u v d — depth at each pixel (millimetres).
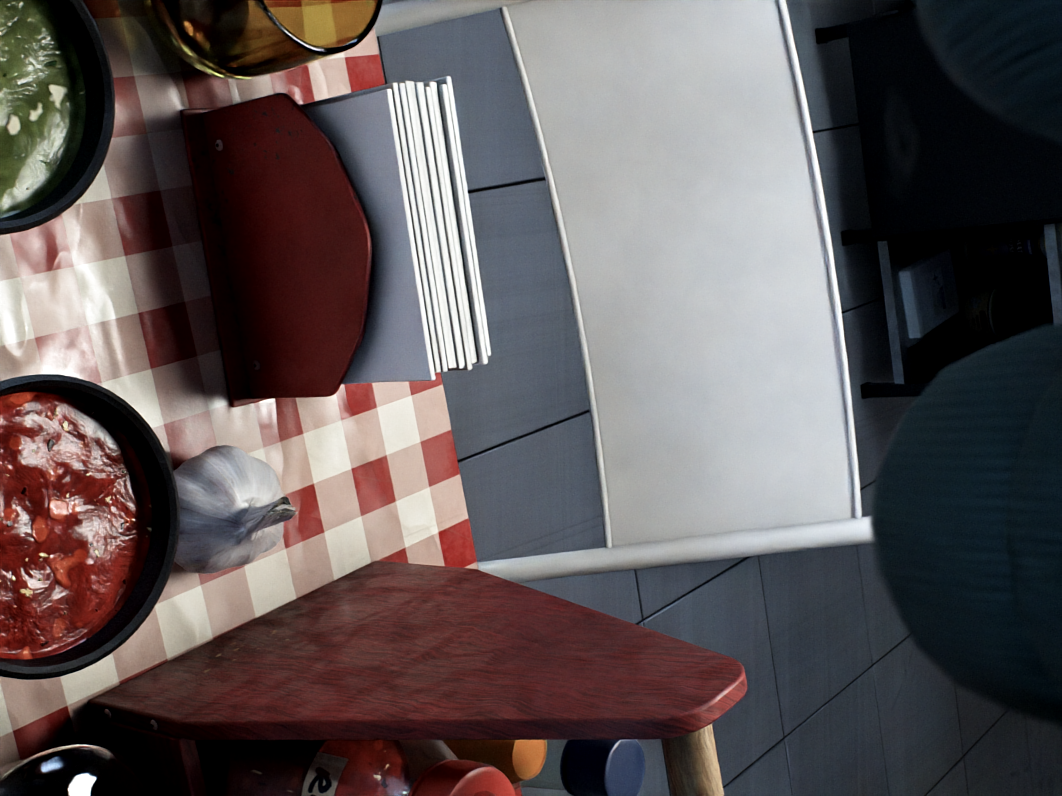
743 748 2318
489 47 1870
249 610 639
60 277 569
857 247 2656
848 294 2625
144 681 584
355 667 552
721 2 887
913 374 2626
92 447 524
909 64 2426
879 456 2710
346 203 570
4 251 551
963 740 2982
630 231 947
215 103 629
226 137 612
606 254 955
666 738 476
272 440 651
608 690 483
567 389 1983
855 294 2646
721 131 915
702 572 2236
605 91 922
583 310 968
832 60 2594
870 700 2662
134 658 592
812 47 2538
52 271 566
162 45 609
